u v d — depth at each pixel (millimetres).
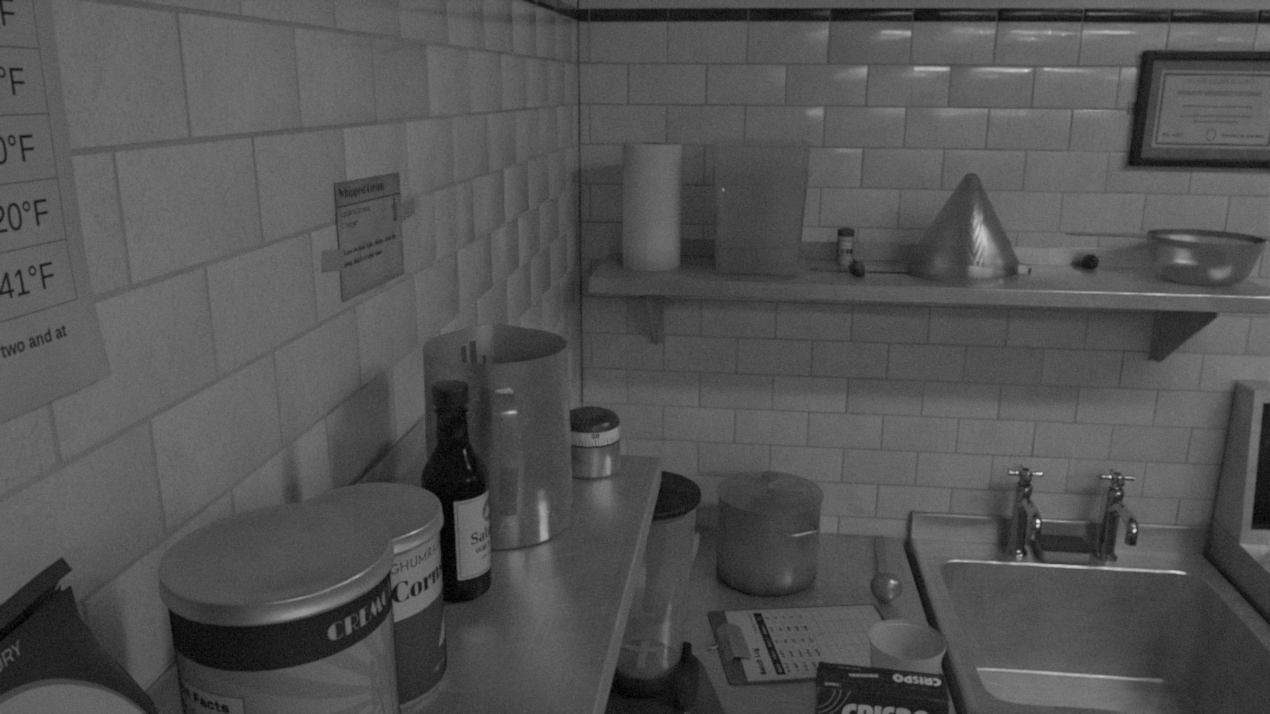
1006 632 1993
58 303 485
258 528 500
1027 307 1920
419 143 1011
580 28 1881
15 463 463
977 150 1853
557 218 1744
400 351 979
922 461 2031
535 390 798
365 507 621
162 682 579
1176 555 1991
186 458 607
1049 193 1858
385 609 480
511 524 817
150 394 568
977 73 1816
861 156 1882
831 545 2039
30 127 462
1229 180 1812
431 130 1047
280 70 709
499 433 794
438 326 1096
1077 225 1867
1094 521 2009
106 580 535
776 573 1809
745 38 1849
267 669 437
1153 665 1971
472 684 637
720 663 1619
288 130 728
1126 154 1822
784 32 1838
